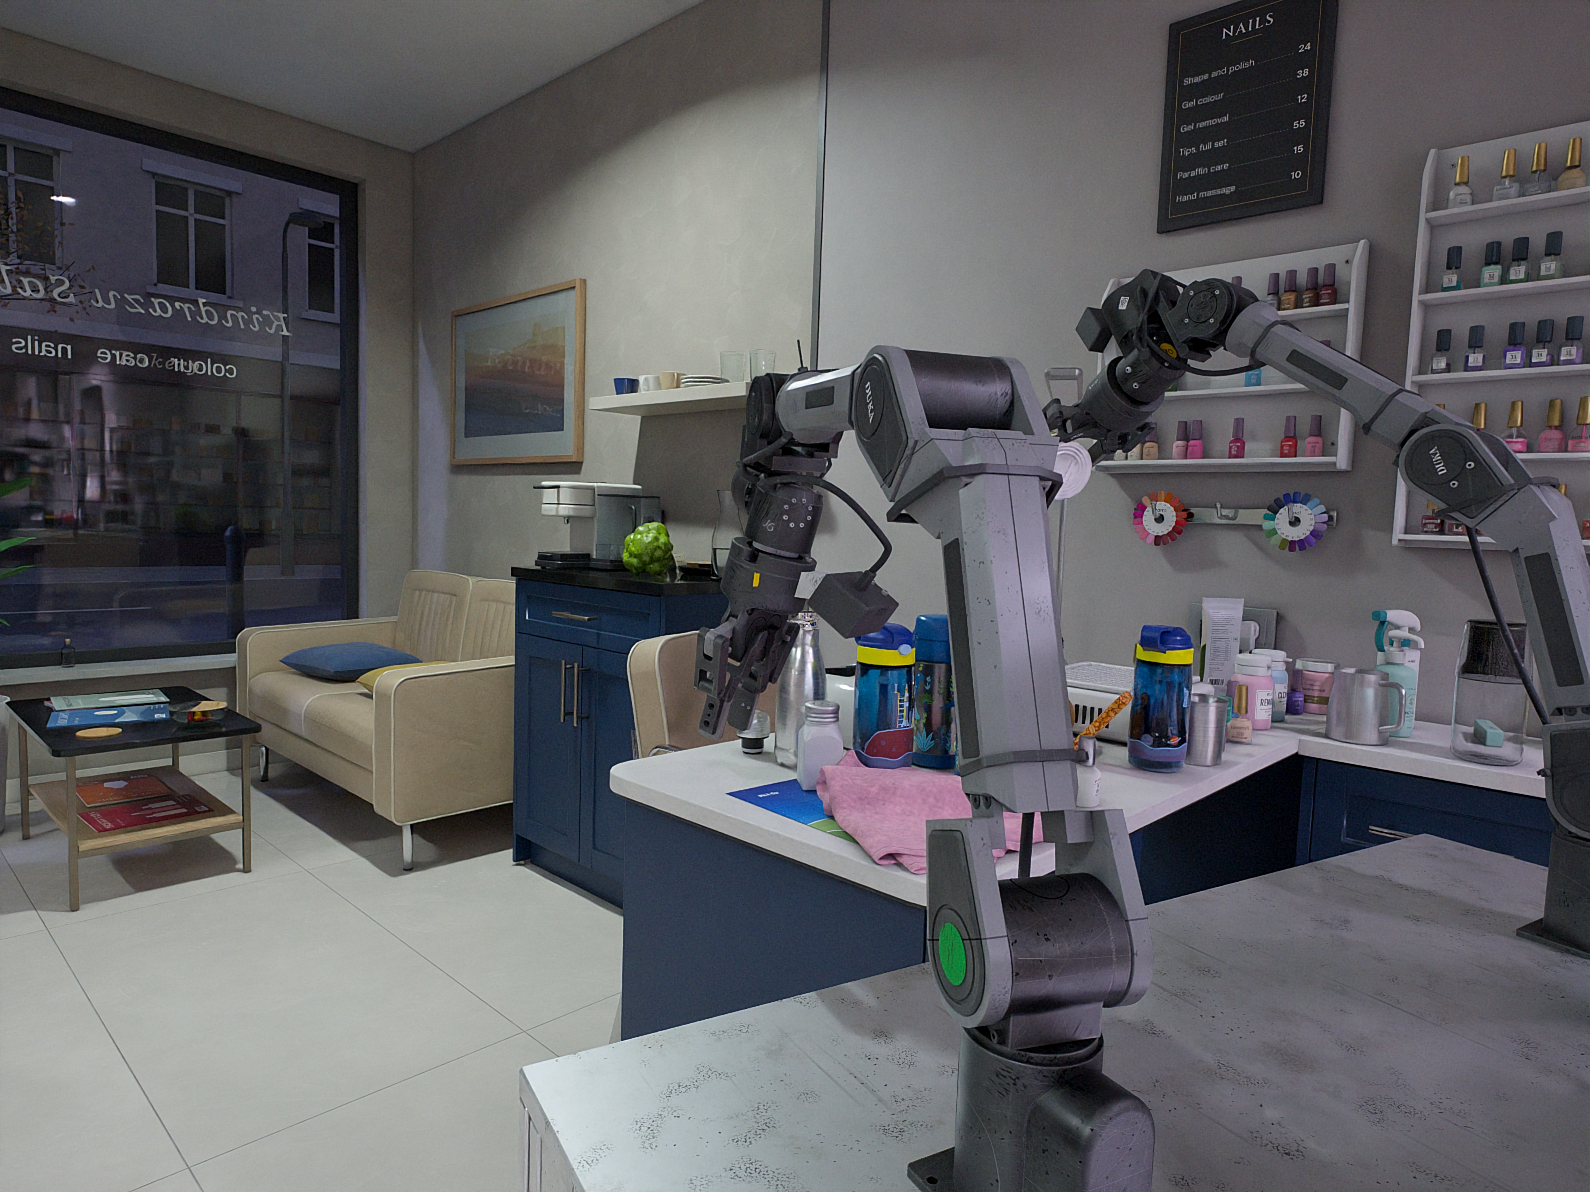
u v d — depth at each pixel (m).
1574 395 1.477
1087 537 2.050
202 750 3.728
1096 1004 0.424
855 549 2.497
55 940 2.295
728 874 1.022
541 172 3.450
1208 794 1.201
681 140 2.916
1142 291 1.021
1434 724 1.604
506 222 3.625
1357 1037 0.604
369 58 3.263
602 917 2.532
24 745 2.931
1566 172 1.453
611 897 2.619
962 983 0.417
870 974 0.890
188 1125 1.634
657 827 1.104
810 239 2.567
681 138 2.915
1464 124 1.570
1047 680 0.446
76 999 2.030
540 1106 0.506
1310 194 1.719
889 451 0.499
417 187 4.113
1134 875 0.433
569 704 2.639
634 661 1.769
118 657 3.577
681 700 1.762
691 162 2.888
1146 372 1.024
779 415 0.747
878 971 0.884
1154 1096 0.533
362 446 4.116
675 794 1.051
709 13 2.810
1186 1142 0.494
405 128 3.857
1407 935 0.763
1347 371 0.869
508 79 3.386
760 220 2.695
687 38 2.881
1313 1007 0.641
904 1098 0.524
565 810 2.684
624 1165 0.462
